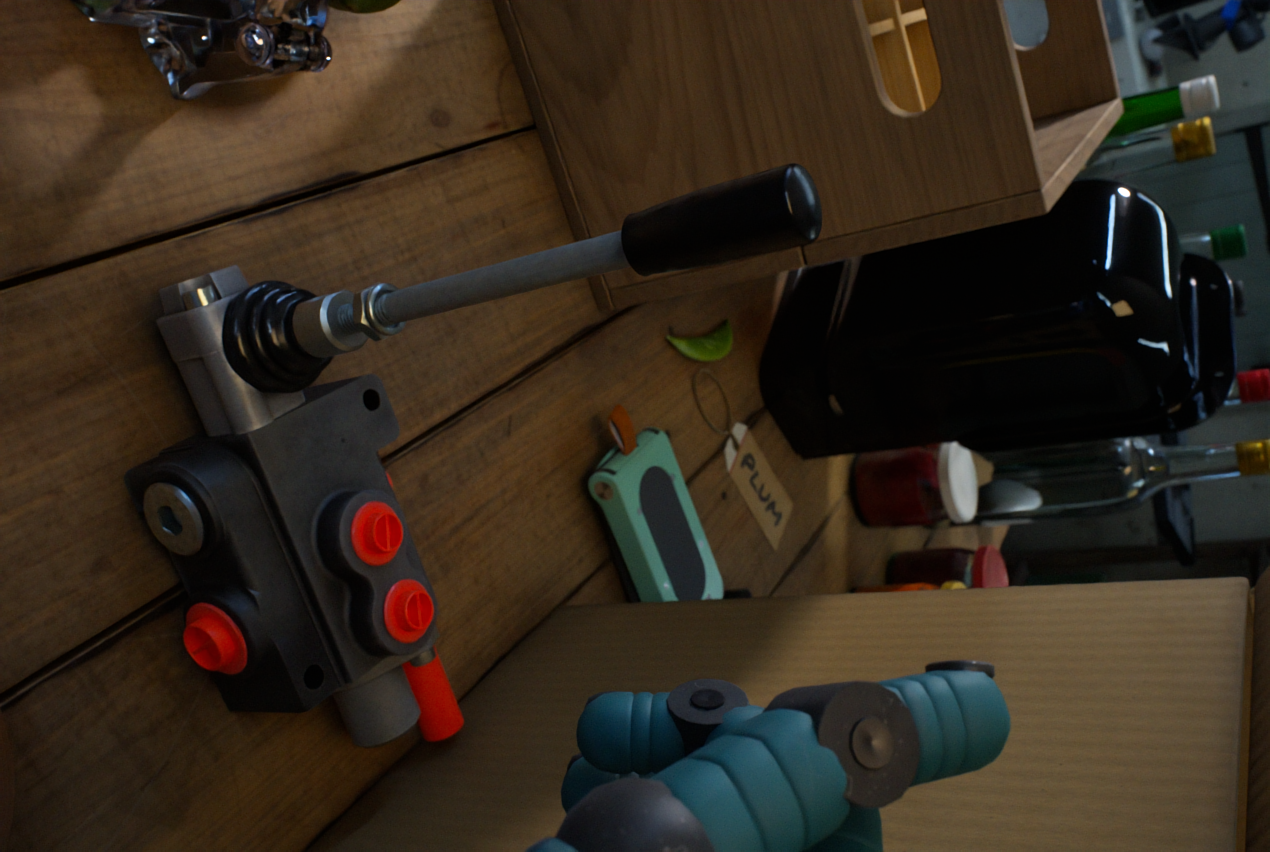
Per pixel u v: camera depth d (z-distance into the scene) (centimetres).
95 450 36.2
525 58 57.7
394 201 49.3
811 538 80.7
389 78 50.2
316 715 42.0
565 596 55.6
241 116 43.0
